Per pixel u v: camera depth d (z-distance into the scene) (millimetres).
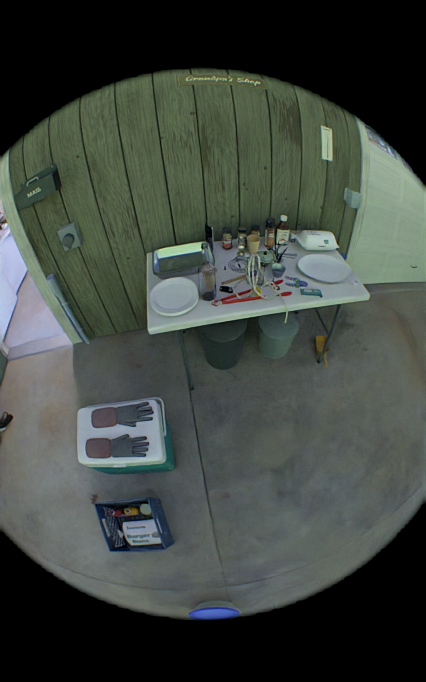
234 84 621
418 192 1112
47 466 1463
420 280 2291
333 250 1437
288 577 888
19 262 2712
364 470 1284
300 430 1545
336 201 1355
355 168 1089
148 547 1044
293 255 1352
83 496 1349
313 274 1286
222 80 587
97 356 2009
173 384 1822
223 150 1065
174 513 1298
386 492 1112
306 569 901
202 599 832
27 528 1060
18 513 1137
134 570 1010
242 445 1534
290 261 1371
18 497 1246
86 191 1116
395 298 2157
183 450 1545
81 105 549
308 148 1026
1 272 2150
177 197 1287
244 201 1360
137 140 934
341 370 1760
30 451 1524
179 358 1942
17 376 1947
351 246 1669
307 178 1221
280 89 602
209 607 646
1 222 2633
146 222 1386
